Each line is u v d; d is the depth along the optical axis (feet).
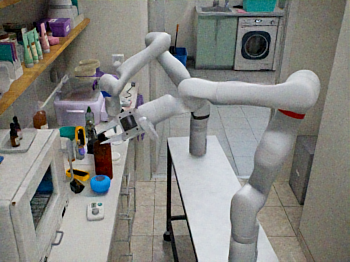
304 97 3.108
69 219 4.726
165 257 8.024
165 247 8.285
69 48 8.965
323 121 7.232
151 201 9.750
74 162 5.947
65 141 6.349
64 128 6.714
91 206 4.847
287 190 10.239
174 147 7.018
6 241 3.335
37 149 4.009
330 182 6.925
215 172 6.263
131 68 5.315
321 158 7.317
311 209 7.807
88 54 9.031
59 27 6.729
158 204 9.641
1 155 3.892
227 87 3.478
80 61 8.878
